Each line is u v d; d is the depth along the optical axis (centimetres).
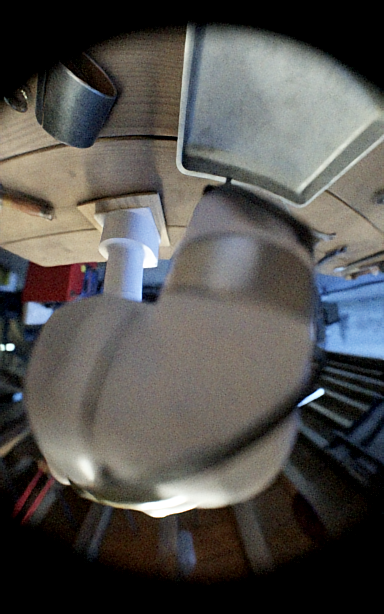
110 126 8.2
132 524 54.4
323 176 12.6
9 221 15.0
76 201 17.1
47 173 10.7
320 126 7.3
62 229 22.7
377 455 60.7
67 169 11.4
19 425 70.7
